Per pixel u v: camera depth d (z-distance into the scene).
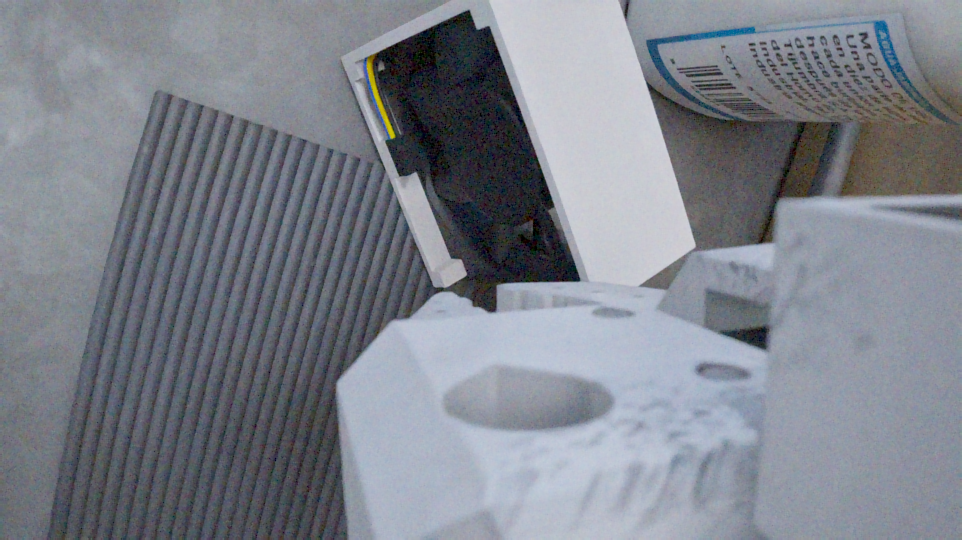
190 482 0.216
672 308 0.095
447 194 0.234
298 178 0.220
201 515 0.219
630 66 0.175
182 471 0.214
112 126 0.194
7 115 0.178
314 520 0.240
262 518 0.230
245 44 0.210
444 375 0.057
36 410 0.193
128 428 0.204
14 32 0.175
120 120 0.195
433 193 0.240
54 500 0.198
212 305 0.212
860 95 0.220
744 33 0.230
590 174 0.173
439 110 0.218
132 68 0.194
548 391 0.058
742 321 0.092
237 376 0.219
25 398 0.191
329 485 0.241
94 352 0.196
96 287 0.198
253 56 0.212
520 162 0.193
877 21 0.189
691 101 0.288
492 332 0.069
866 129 0.321
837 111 0.244
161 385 0.207
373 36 0.230
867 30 0.193
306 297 0.227
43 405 0.194
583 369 0.058
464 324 0.072
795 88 0.235
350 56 0.218
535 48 0.162
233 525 0.225
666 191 0.185
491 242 0.231
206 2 0.202
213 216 0.208
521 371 0.059
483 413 0.059
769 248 0.092
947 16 0.173
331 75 0.225
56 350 0.194
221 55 0.207
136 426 0.205
